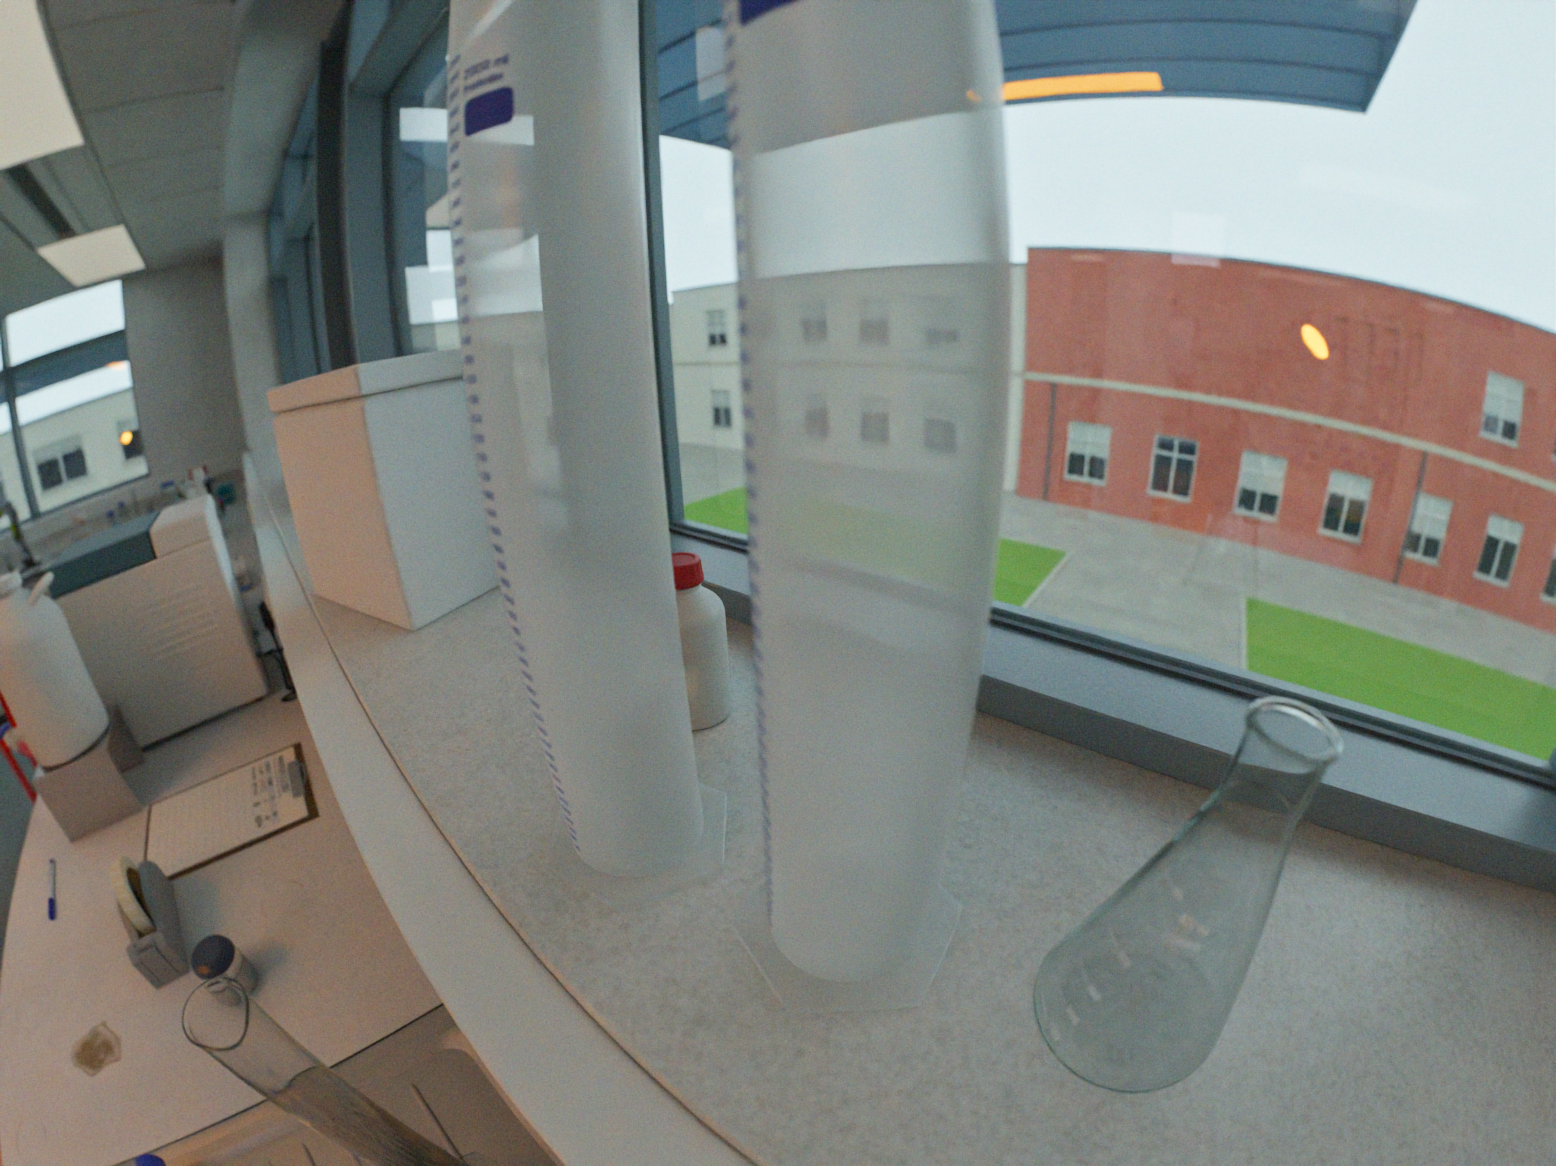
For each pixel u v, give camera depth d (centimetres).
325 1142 27.3
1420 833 21.3
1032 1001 22.4
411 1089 34.9
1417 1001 13.2
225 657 84.8
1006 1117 17.1
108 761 55.0
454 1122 32.8
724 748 43.3
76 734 51.3
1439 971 13.7
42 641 46.7
